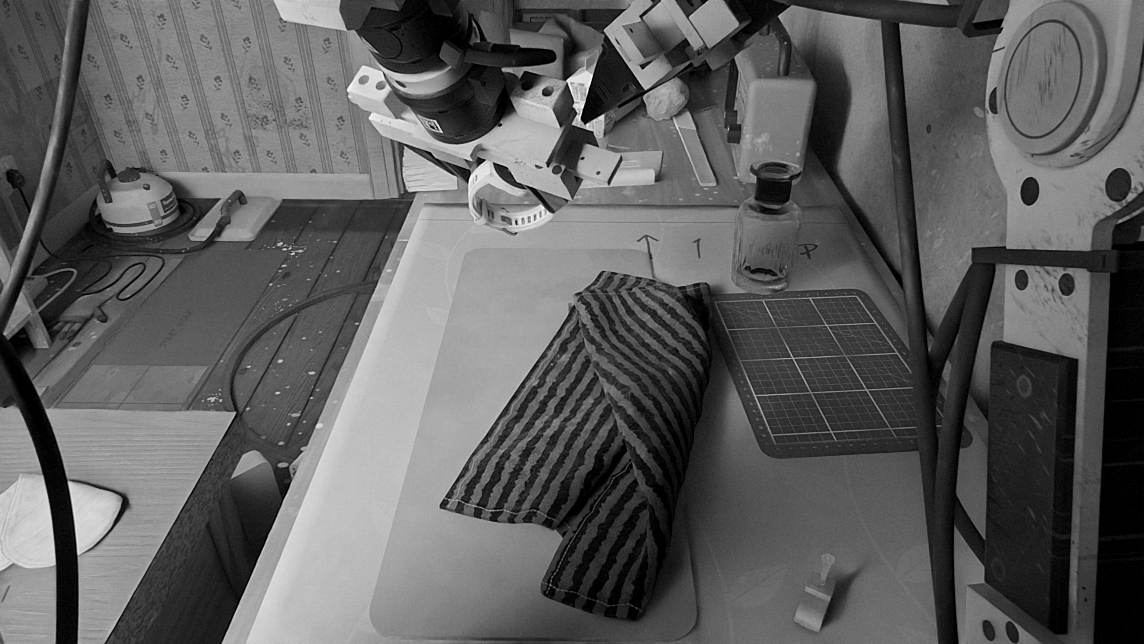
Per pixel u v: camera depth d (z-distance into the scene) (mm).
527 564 514
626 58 404
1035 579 236
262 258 2464
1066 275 223
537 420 625
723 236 911
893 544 534
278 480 1666
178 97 2643
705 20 401
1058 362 222
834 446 612
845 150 1050
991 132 254
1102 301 215
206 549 617
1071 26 203
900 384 677
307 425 1813
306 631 476
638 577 485
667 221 942
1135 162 197
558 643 470
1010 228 247
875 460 602
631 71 426
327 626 479
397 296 797
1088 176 213
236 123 2693
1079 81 201
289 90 2626
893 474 590
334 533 539
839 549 530
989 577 259
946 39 759
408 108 489
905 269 299
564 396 653
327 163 2774
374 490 573
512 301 784
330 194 2829
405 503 558
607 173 461
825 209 973
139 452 605
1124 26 190
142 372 1969
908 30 849
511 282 815
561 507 534
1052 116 211
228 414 643
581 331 732
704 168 1068
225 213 2580
